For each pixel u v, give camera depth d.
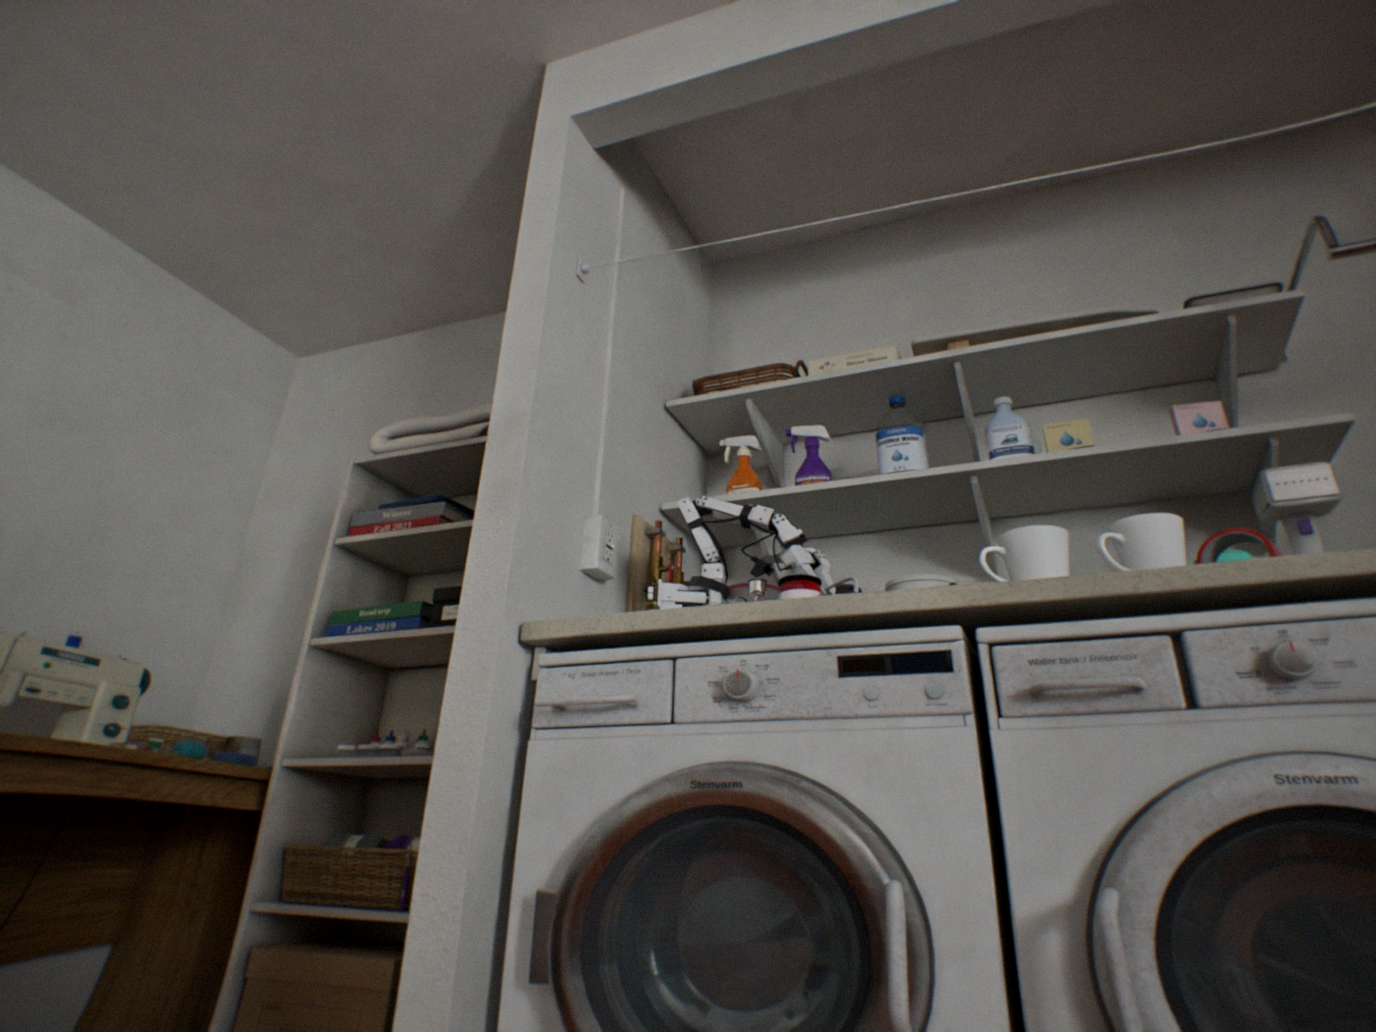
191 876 2.181
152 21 1.851
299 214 2.411
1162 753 0.938
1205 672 0.955
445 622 1.967
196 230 2.476
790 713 1.106
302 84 1.994
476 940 1.112
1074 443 1.709
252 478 2.838
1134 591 1.012
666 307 2.158
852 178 2.244
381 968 1.631
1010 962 0.988
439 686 2.223
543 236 1.660
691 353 2.278
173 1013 2.020
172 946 2.105
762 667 1.147
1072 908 0.903
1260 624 0.964
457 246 2.525
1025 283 2.145
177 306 2.673
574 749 1.198
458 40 1.881
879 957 0.909
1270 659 0.927
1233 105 1.990
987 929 0.923
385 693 2.275
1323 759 0.853
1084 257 2.117
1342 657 0.912
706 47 1.747
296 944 1.821
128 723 1.901
